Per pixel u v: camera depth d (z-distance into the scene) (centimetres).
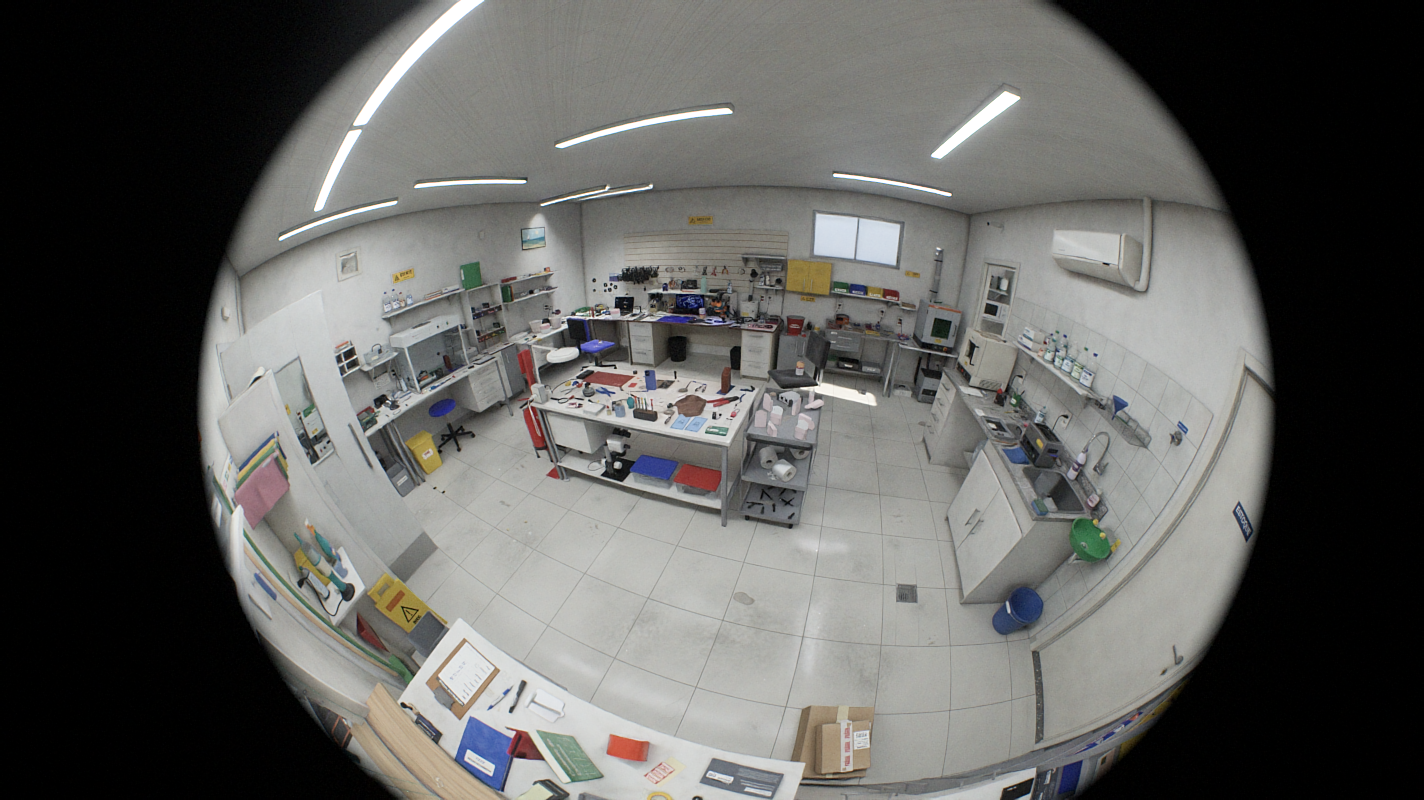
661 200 407.5
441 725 29.1
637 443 308.8
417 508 194.2
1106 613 65.0
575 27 35.5
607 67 68.0
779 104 116.2
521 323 396.5
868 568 188.6
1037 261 180.0
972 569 153.3
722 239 417.9
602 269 486.7
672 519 227.1
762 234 402.3
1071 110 30.5
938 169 175.2
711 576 185.5
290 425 50.3
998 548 134.1
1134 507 72.2
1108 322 105.6
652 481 233.7
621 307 487.6
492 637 121.8
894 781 58.8
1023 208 183.5
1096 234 88.0
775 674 127.7
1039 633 107.2
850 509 238.4
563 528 208.9
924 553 194.9
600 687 112.5
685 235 426.7
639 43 54.4
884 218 348.9
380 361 186.6
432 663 47.9
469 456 268.5
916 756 69.8
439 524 186.6
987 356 222.9
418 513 189.7
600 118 122.1
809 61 69.0
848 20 37.4
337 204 64.9
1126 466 85.4
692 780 38.0
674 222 421.5
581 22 33.6
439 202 193.2
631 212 426.2
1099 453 110.5
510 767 27.5
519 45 34.6
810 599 170.6
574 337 409.7
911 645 134.4
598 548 197.5
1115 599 63.6
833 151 190.6
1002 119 67.3
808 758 72.4
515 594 153.2
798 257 406.9
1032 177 114.5
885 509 236.8
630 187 342.3
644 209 419.8
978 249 296.2
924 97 77.0
